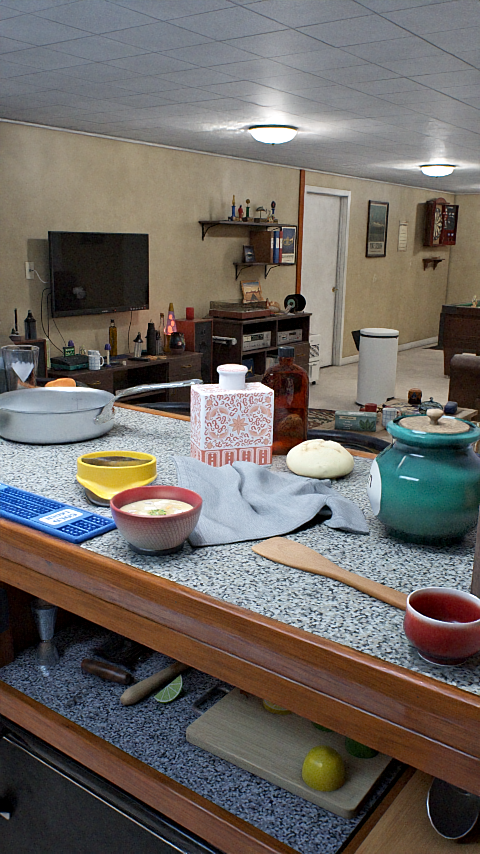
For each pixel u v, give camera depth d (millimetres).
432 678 723
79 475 1237
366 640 796
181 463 1207
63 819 1143
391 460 1046
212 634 875
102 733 1083
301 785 966
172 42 2879
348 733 780
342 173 8269
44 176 5166
